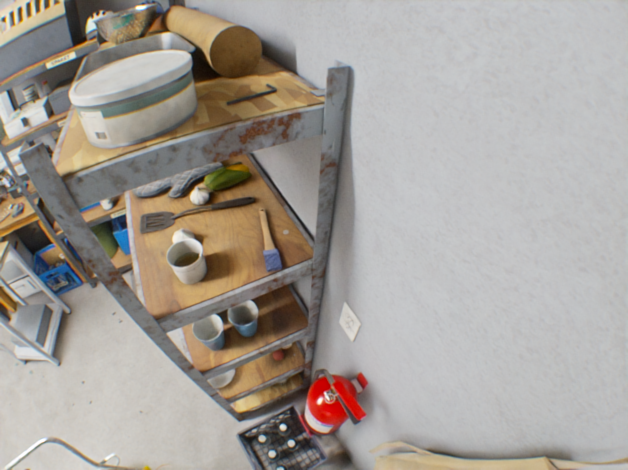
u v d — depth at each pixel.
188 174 0.885
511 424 0.325
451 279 0.375
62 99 1.197
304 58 0.503
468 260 0.337
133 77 0.325
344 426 1.234
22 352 1.489
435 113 0.305
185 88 0.366
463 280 0.355
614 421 0.169
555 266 0.230
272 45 0.594
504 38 0.196
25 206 1.499
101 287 2.075
